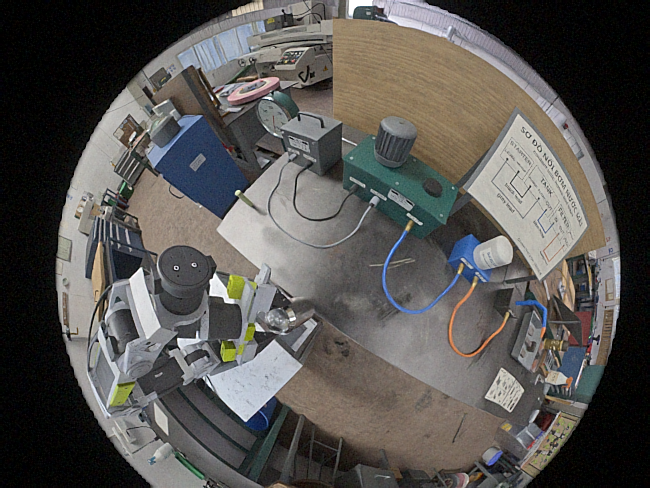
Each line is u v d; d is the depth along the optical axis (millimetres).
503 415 388
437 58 132
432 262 478
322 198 504
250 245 480
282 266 472
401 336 446
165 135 328
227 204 973
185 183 582
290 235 479
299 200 503
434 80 212
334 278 468
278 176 518
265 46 817
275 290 242
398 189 367
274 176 518
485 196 311
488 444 939
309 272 470
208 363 305
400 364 434
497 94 119
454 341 442
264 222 491
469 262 395
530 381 409
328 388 1166
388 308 458
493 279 473
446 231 494
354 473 681
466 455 944
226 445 689
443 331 448
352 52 221
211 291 467
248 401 415
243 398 416
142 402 99
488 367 423
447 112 291
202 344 356
